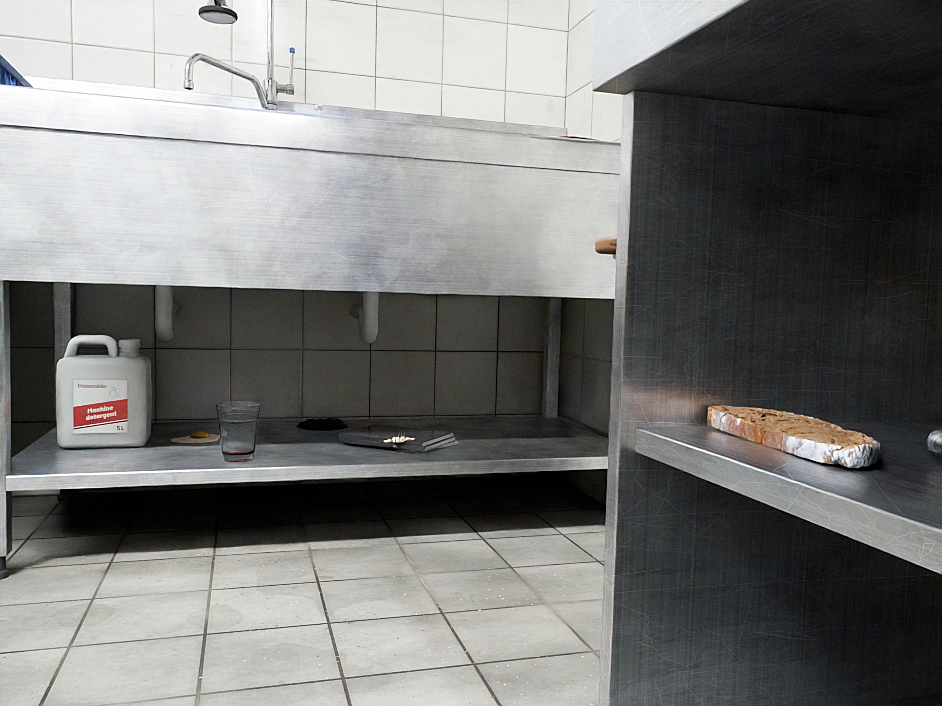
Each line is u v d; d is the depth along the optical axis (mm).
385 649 1242
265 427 2108
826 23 489
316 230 1586
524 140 1688
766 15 478
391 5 2278
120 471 1549
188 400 2203
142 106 1474
